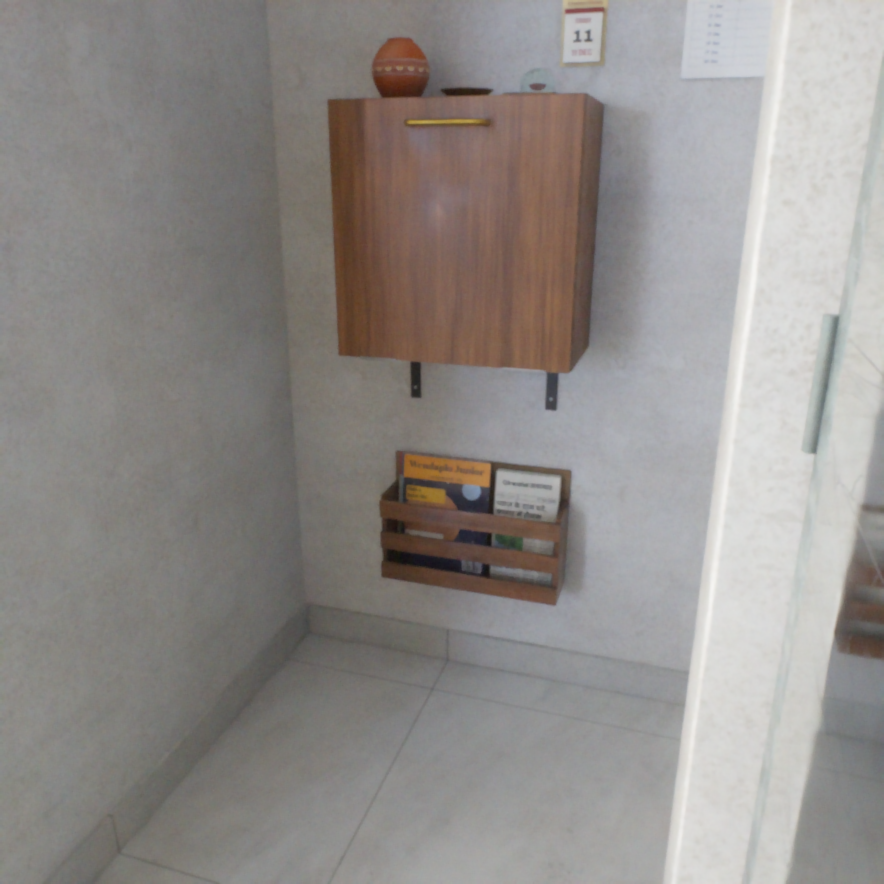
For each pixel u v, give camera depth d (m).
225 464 1.572
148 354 1.313
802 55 0.359
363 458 1.801
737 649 0.461
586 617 1.755
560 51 1.406
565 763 1.569
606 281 1.509
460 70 1.468
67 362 1.143
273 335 1.700
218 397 1.524
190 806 1.459
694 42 1.332
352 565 1.907
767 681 0.462
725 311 1.460
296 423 1.827
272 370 1.712
